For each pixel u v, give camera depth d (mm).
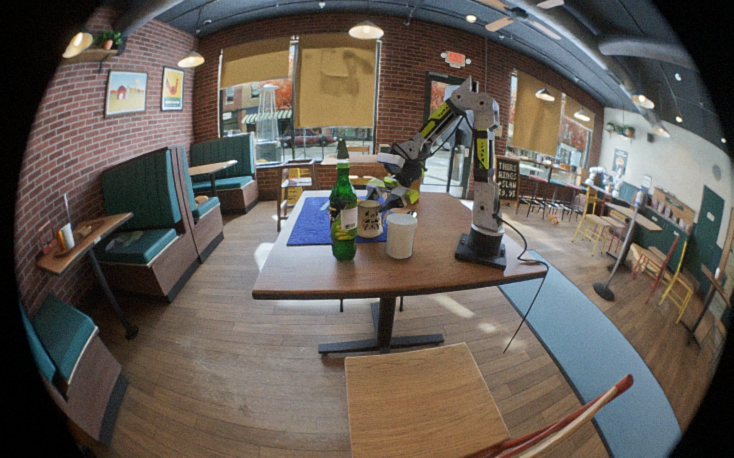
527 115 3155
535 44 2076
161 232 1218
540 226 2954
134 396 489
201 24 1466
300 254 559
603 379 713
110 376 402
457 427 407
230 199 2672
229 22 1748
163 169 1135
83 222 695
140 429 350
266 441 613
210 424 593
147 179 1119
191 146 2578
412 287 469
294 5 1792
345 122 2968
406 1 1827
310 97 2723
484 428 392
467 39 2527
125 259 911
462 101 471
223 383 814
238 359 968
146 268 1010
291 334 1189
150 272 1028
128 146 1275
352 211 477
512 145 3398
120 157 1183
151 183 1139
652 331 832
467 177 3698
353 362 594
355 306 1445
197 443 477
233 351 1006
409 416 446
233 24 1851
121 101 922
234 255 1887
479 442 359
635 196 2282
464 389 508
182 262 1392
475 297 1546
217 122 2646
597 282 1601
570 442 478
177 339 957
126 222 1182
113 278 976
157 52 1133
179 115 2119
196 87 2272
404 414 452
